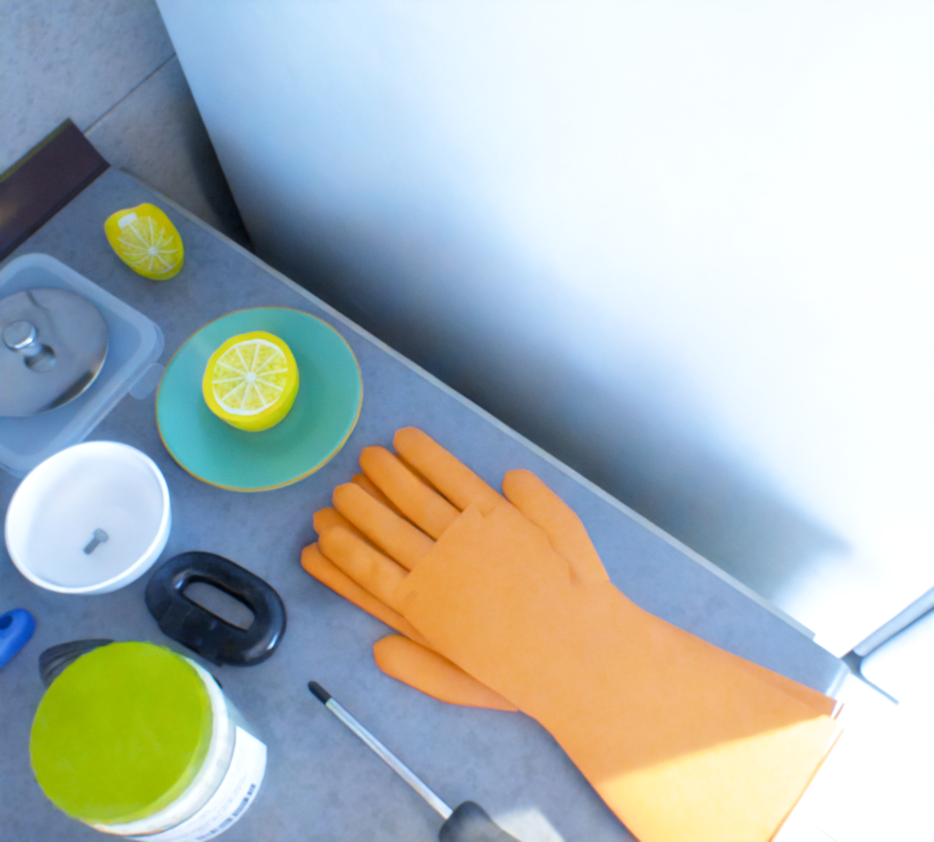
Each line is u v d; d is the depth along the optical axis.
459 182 0.556
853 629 0.669
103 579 0.566
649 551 0.577
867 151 0.361
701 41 0.371
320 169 0.657
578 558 0.559
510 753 0.532
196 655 0.560
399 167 0.587
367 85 0.542
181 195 0.828
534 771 0.528
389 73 0.519
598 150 0.457
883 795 1.357
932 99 0.329
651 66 0.397
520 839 0.514
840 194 0.384
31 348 0.613
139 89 0.730
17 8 0.615
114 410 0.628
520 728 0.537
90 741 0.420
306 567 0.574
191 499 0.601
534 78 0.448
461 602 0.550
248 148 0.705
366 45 0.513
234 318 0.631
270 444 0.607
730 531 0.675
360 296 0.782
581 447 0.729
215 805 0.459
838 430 0.504
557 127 0.463
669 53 0.386
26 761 0.540
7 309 0.643
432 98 0.511
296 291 0.661
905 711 0.726
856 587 0.621
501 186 0.532
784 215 0.412
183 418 0.607
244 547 0.586
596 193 0.483
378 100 0.546
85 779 0.414
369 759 0.533
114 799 0.410
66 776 0.415
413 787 0.515
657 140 0.427
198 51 0.641
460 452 0.607
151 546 0.546
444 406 0.621
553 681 0.530
